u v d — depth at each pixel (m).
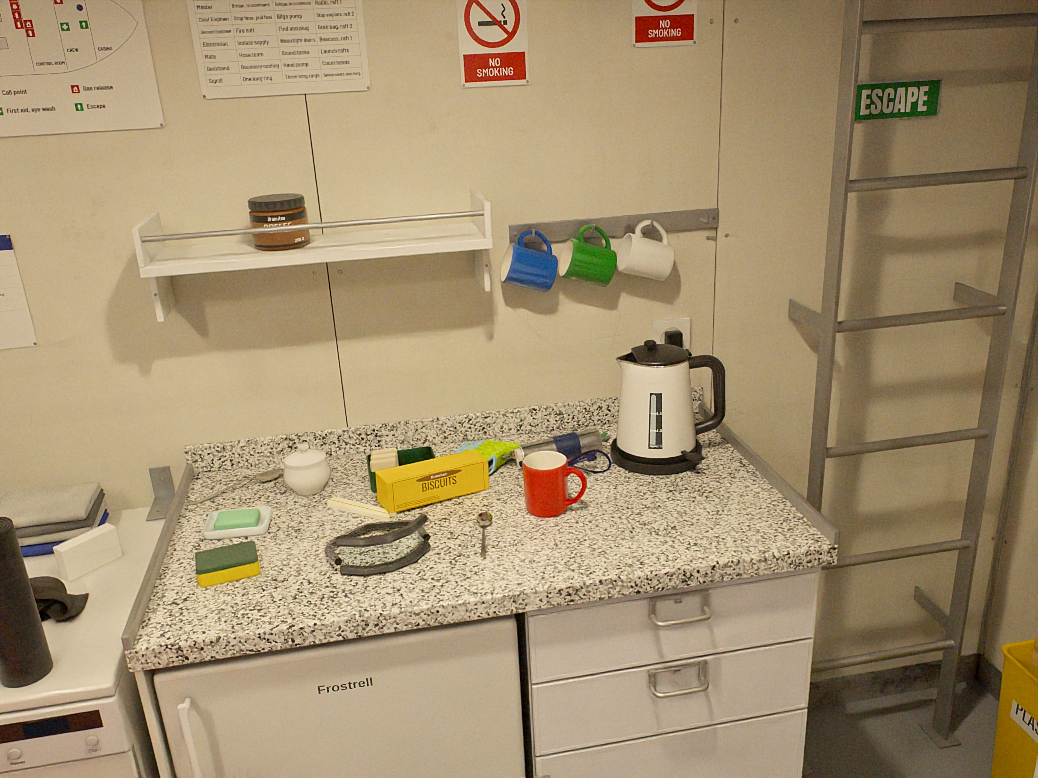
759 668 1.560
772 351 2.020
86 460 1.804
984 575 2.377
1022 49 1.883
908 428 2.165
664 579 1.427
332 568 1.474
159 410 1.798
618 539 1.519
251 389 1.819
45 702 1.290
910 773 2.196
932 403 2.153
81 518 1.647
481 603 1.376
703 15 1.734
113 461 1.816
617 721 1.540
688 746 1.591
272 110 1.644
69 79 1.561
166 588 1.441
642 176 1.821
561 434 1.946
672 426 1.720
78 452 1.796
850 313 2.024
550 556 1.478
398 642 1.398
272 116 1.648
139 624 1.339
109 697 1.311
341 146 1.690
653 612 1.466
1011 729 1.969
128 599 1.508
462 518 1.613
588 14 1.692
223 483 1.795
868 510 2.228
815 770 2.219
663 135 1.800
